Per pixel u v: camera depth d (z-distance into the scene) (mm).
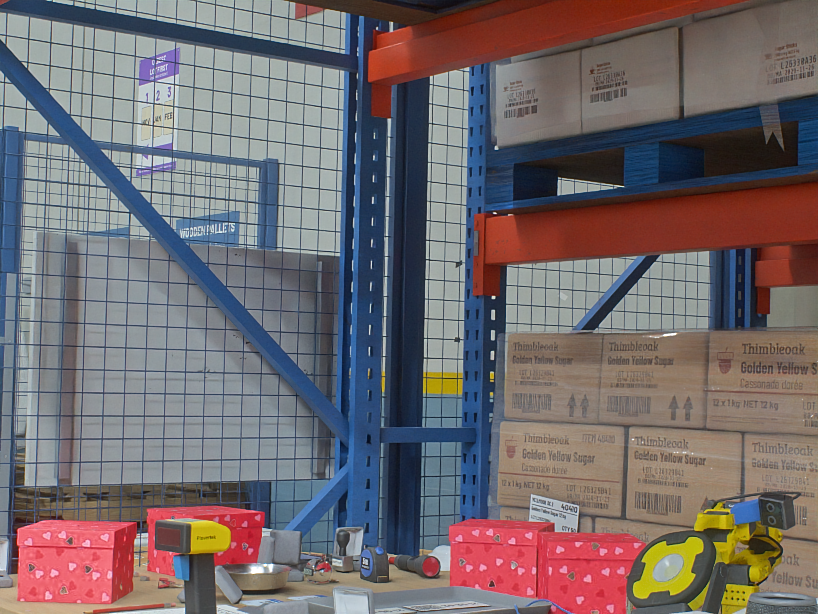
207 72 7197
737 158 3361
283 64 6656
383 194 3549
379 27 3608
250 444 3569
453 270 5635
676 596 1931
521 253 3616
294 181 6539
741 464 3094
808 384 2865
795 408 2881
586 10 2946
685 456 3078
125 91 7882
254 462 3574
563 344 3378
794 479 2880
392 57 3451
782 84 2908
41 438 3226
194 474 3477
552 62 3432
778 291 4643
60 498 6190
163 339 3438
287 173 6587
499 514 3738
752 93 2965
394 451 3769
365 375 3504
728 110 3019
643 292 4853
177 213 7368
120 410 3370
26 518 5919
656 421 3148
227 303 3312
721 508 2099
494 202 3565
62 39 8547
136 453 3390
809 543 2853
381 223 3543
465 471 3745
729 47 3013
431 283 5737
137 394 3396
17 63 3035
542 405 3413
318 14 6451
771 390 2927
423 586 2935
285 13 6663
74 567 2628
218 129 7087
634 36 3231
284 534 3116
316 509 3438
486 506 3713
